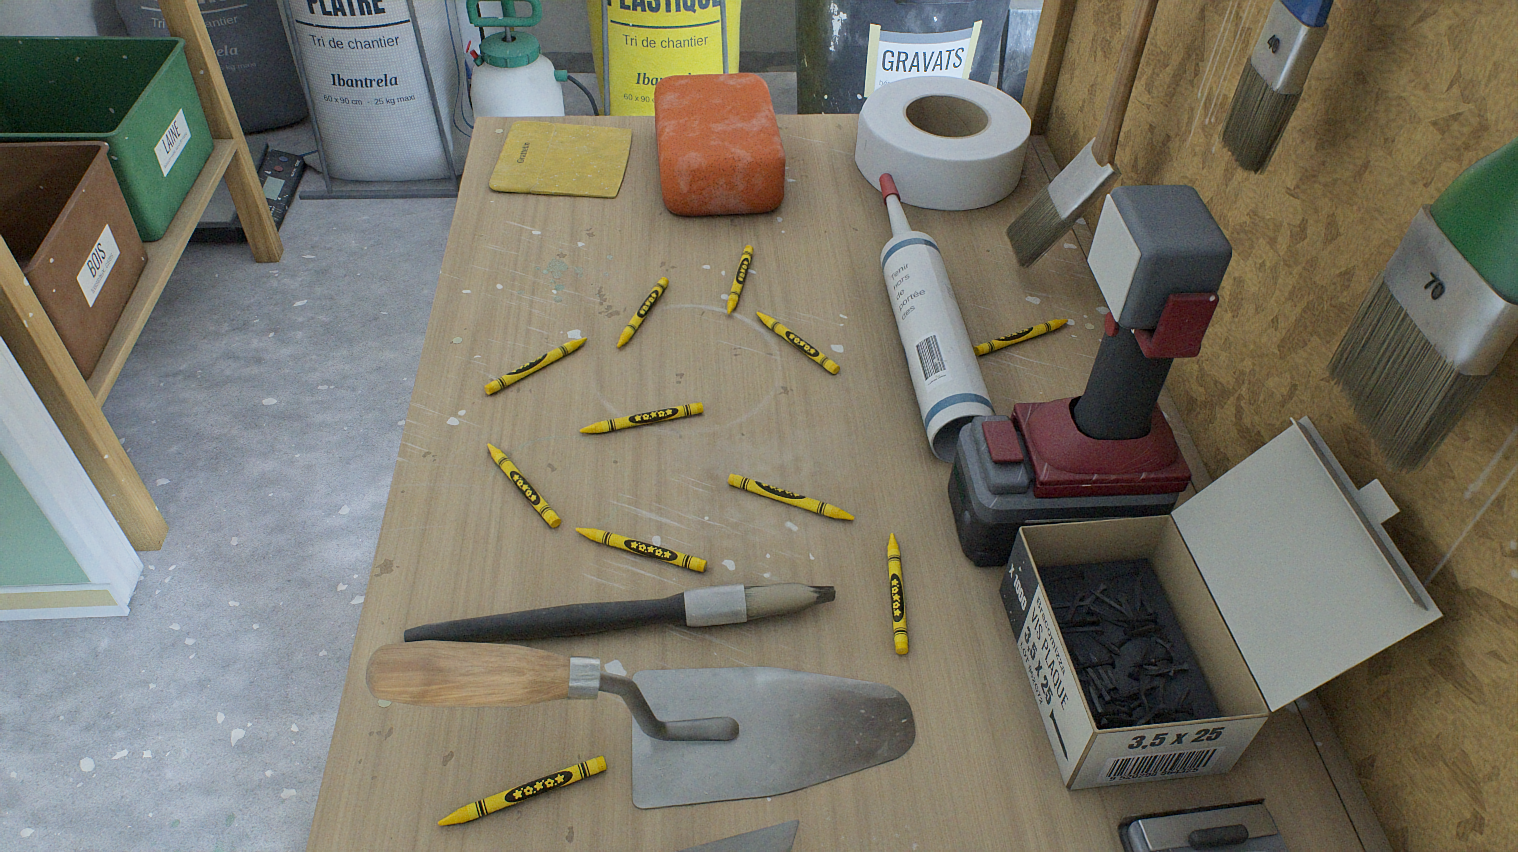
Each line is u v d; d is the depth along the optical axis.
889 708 0.615
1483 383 0.440
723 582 0.675
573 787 0.576
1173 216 0.546
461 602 0.658
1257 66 0.579
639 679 0.623
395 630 0.642
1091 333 0.861
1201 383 0.764
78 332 1.471
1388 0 0.552
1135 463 0.641
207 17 2.257
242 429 1.826
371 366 1.948
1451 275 0.433
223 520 1.686
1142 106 0.849
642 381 0.804
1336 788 0.591
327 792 0.570
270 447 1.799
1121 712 0.578
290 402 1.875
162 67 1.728
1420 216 0.452
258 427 1.830
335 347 1.981
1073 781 0.578
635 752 0.591
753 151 0.926
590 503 0.718
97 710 1.448
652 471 0.740
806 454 0.756
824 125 1.079
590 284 0.884
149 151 1.689
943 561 0.693
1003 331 0.859
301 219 2.261
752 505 0.721
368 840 0.552
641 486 0.730
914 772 0.589
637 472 0.739
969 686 0.629
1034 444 0.658
